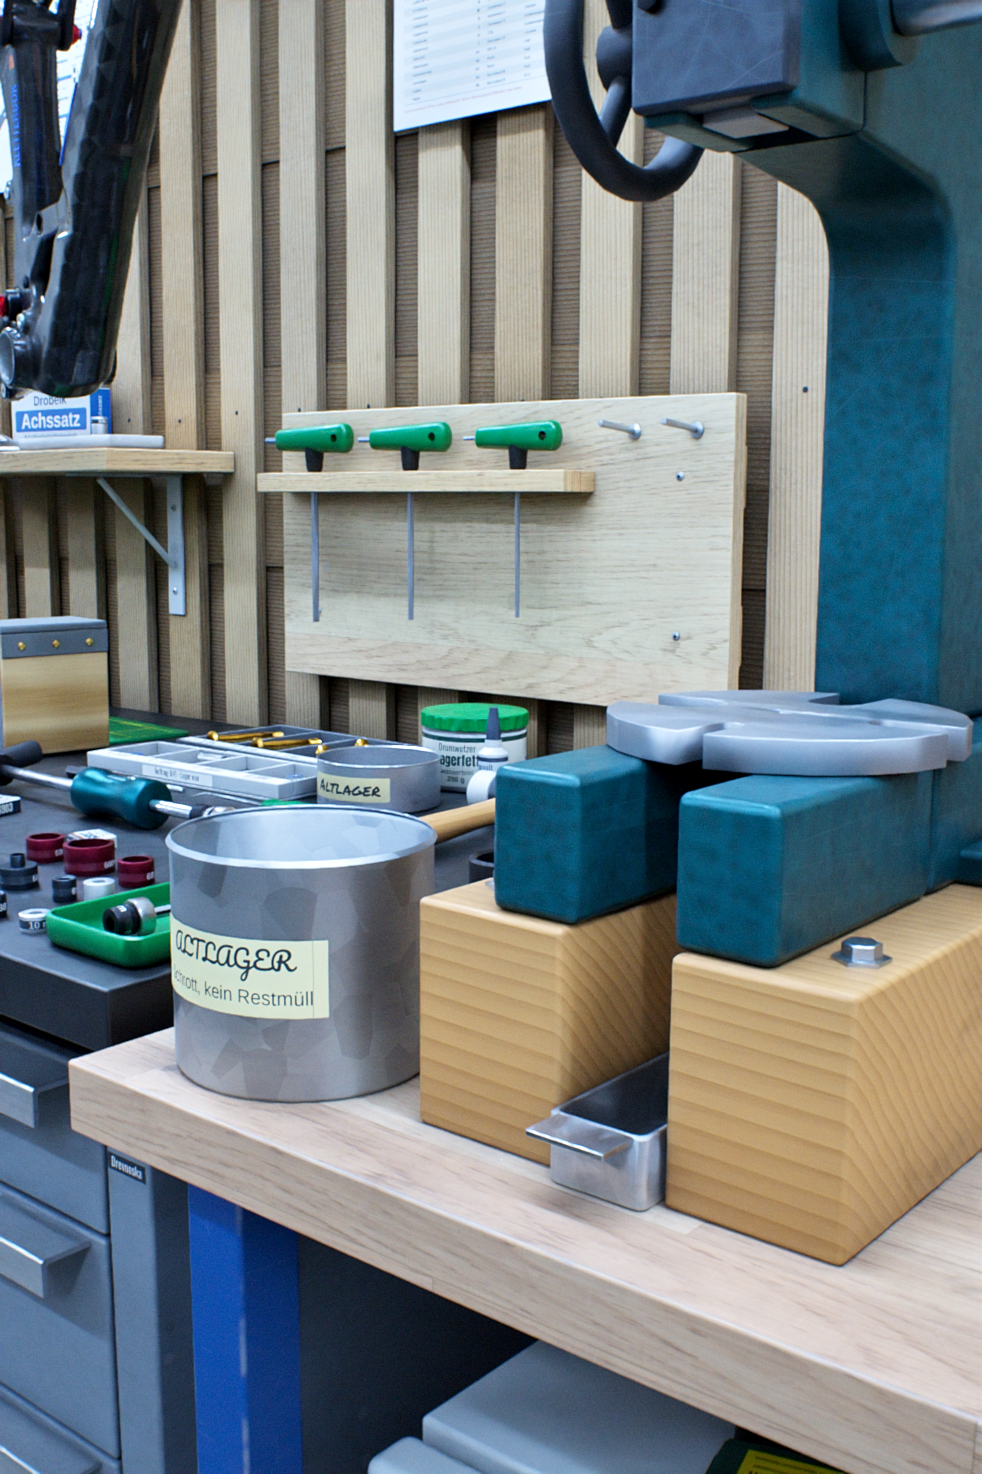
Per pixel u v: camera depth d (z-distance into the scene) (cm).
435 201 140.7
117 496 163.0
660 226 127.7
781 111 55.7
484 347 141.4
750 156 62.8
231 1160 64.8
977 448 70.9
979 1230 55.3
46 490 185.4
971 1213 56.7
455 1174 60.1
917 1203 57.5
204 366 166.1
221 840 75.5
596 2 126.9
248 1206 64.4
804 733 59.7
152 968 79.8
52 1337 92.2
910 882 61.9
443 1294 57.4
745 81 54.8
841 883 56.9
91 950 80.8
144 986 77.9
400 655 145.2
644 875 62.5
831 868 56.1
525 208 134.2
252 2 153.6
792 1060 52.8
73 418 171.7
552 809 59.0
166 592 175.6
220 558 168.3
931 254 67.3
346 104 146.4
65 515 186.0
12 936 85.3
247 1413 74.0
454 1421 80.0
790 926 54.1
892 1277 52.0
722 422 119.8
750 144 61.5
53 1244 87.5
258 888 65.5
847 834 56.9
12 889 95.2
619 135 63.4
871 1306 50.0
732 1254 53.6
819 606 73.2
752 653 127.0
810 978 52.9
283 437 147.0
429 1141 63.2
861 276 69.6
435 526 140.5
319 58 148.9
